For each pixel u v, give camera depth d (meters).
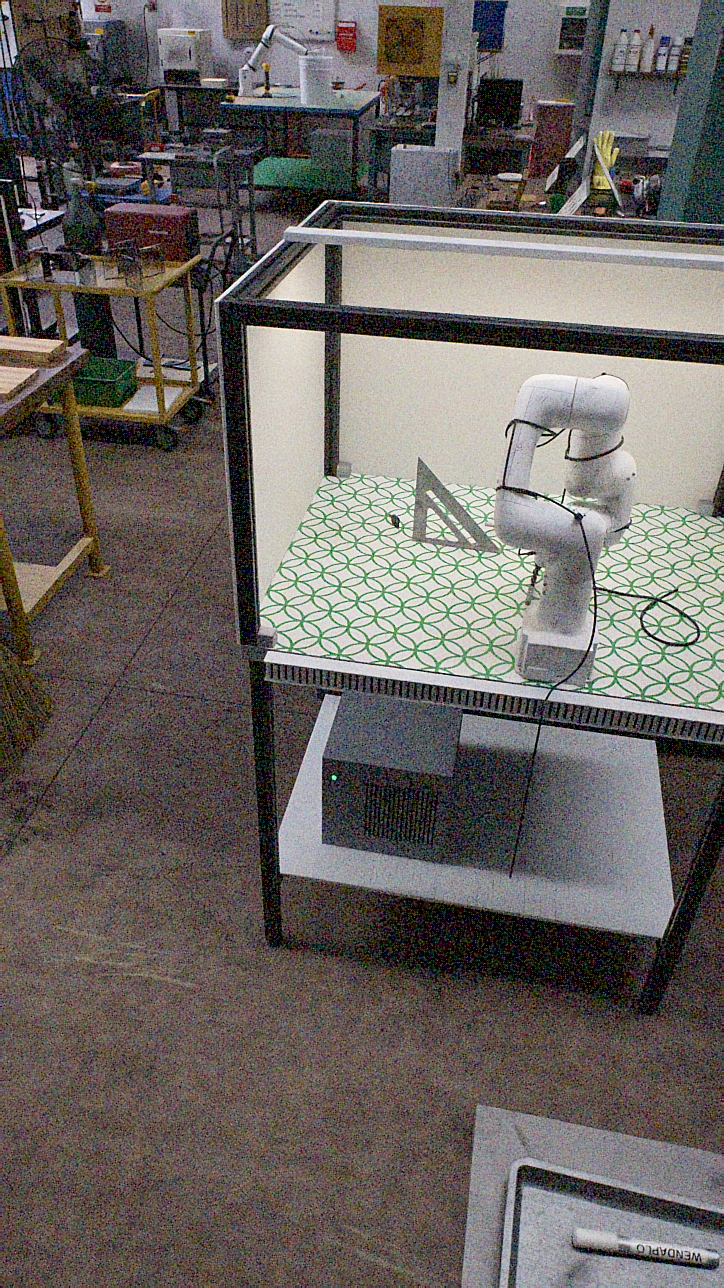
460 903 1.936
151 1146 1.740
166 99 10.646
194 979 2.030
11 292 5.002
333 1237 1.622
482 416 1.988
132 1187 1.681
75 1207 1.652
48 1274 1.566
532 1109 1.813
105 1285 1.555
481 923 2.167
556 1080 1.862
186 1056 1.886
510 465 1.411
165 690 2.843
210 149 6.650
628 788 2.222
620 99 6.571
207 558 3.487
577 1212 0.929
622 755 2.316
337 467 2.096
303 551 1.835
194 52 9.838
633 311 1.802
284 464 1.719
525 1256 0.896
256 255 6.564
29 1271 1.569
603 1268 0.889
